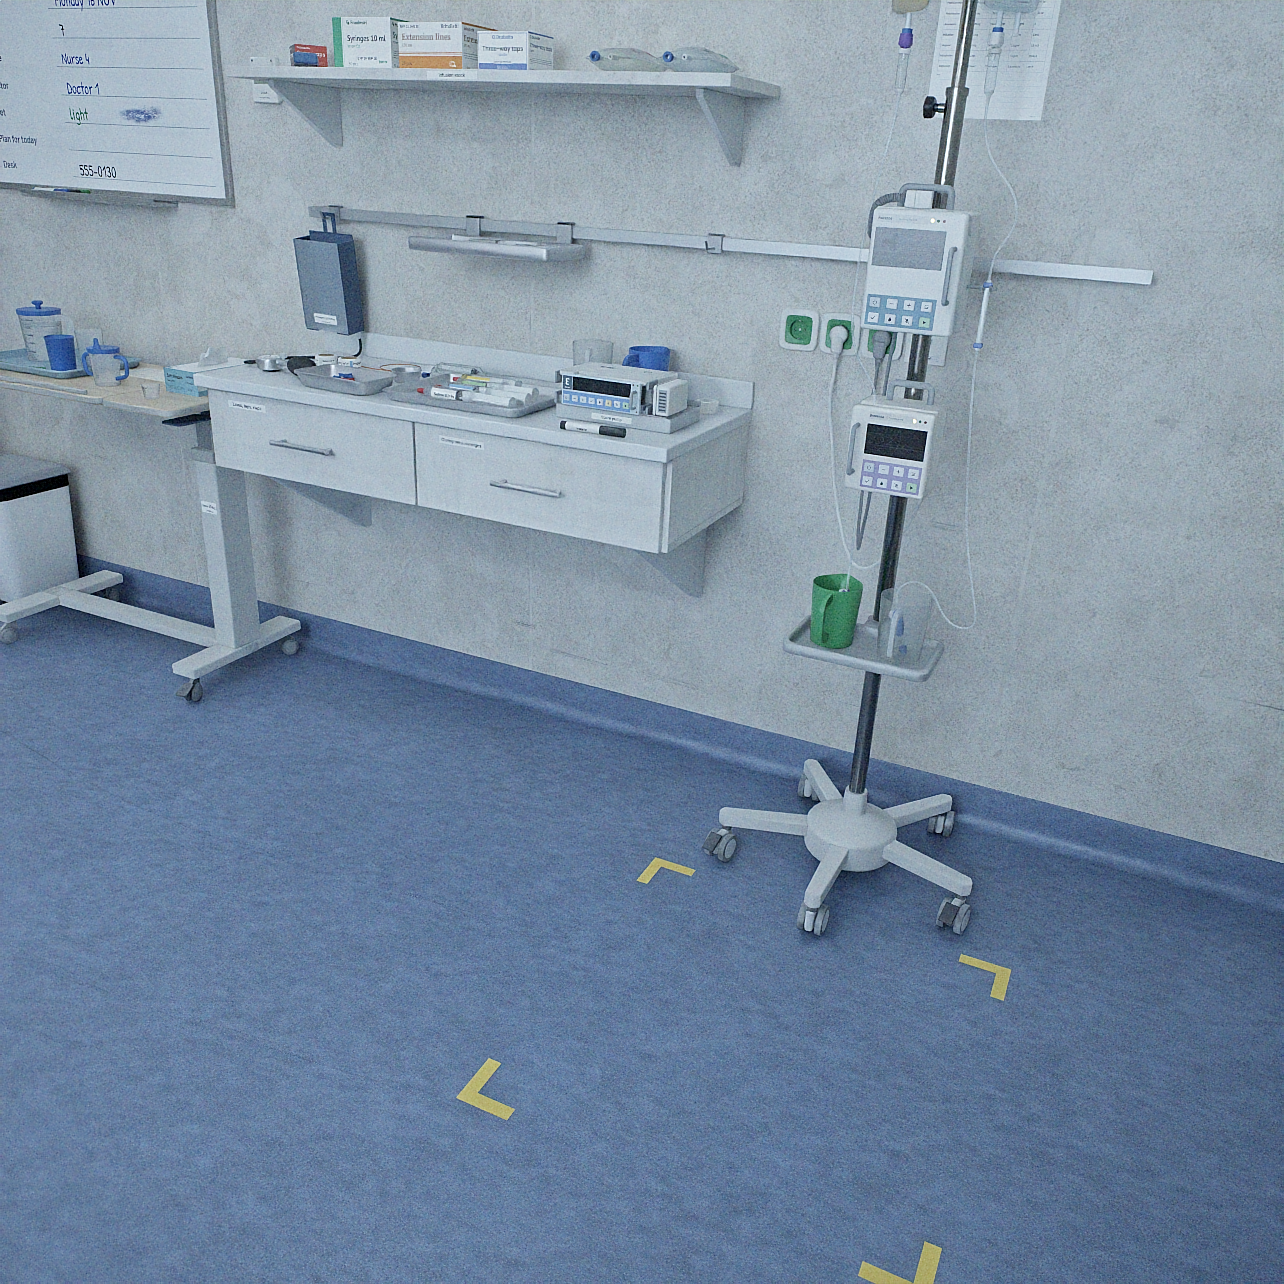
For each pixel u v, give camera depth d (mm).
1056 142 1979
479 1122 1667
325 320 2706
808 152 2169
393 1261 1451
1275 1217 1579
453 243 2335
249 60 2653
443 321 2670
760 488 2460
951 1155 1652
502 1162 1602
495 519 2269
